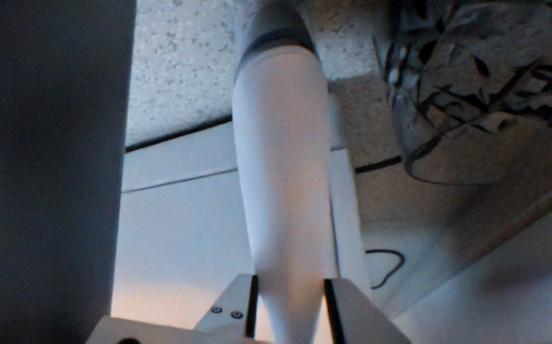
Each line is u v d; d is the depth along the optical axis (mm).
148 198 275
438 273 471
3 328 65
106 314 97
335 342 84
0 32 71
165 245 250
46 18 85
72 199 87
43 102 81
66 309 81
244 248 210
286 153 120
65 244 83
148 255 258
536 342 276
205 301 216
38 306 73
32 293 72
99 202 99
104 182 102
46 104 82
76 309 85
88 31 102
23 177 73
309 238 108
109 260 100
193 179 252
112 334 76
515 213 260
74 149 90
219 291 212
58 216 82
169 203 259
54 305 78
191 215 243
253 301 105
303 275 104
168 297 235
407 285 684
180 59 207
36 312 73
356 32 175
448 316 491
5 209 68
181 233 244
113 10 118
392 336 78
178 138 274
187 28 185
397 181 317
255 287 111
